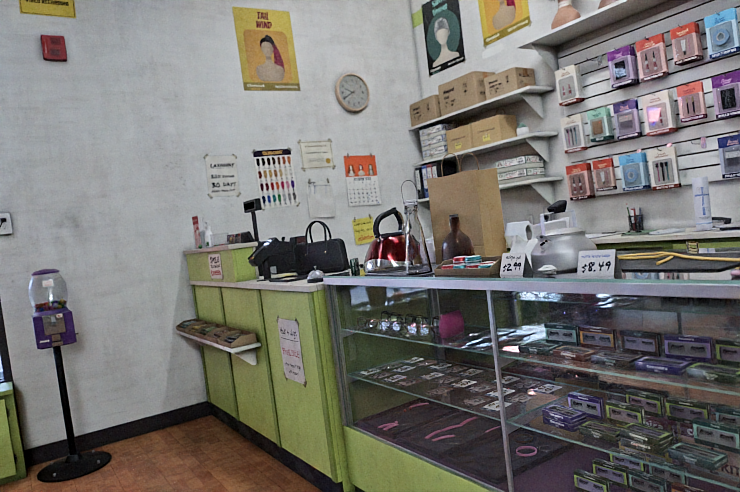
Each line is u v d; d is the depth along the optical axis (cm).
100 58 346.4
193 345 372.1
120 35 353.2
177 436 340.6
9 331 315.4
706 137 296.0
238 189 392.6
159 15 366.8
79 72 339.6
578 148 350.4
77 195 337.0
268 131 406.6
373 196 453.4
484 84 404.9
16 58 321.5
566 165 372.4
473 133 410.4
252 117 400.2
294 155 417.4
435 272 173.2
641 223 326.4
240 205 393.2
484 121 400.5
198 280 352.8
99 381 340.1
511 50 398.1
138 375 352.6
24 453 321.0
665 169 305.8
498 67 410.1
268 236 403.9
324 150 431.0
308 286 224.4
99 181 344.0
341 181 438.8
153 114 362.9
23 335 319.1
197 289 362.9
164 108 366.8
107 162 346.8
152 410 356.4
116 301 347.0
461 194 201.4
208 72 383.7
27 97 324.0
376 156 457.7
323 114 432.0
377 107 459.9
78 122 338.5
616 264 125.9
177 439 335.1
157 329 359.9
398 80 472.6
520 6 386.1
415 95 482.1
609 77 336.4
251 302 284.5
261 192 401.8
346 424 228.5
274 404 274.4
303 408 247.9
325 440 233.6
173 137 369.4
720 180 293.6
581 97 346.8
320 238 427.0
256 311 280.3
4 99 317.6
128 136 354.1
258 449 303.3
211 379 362.8
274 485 256.3
